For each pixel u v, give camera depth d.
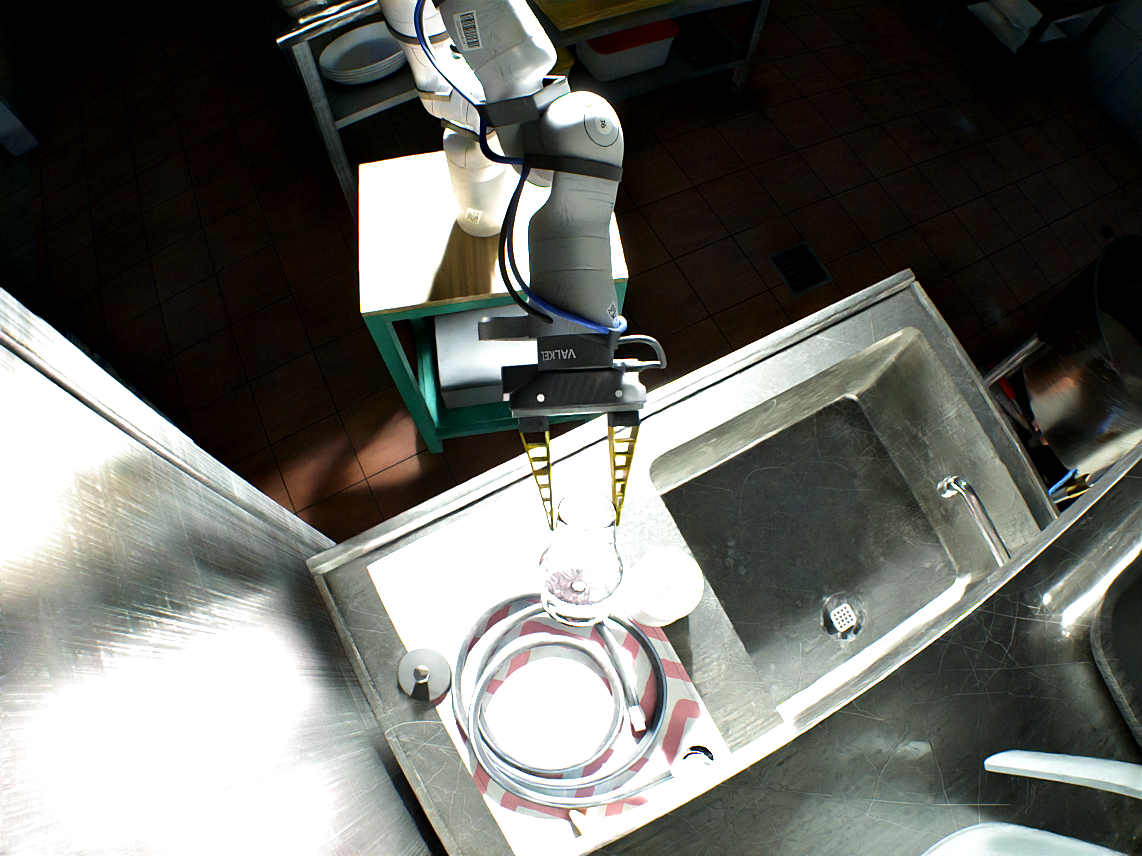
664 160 2.106
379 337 1.164
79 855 0.247
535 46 0.525
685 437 0.965
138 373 1.829
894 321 1.037
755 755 0.279
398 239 1.125
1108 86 2.303
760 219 2.045
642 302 1.937
